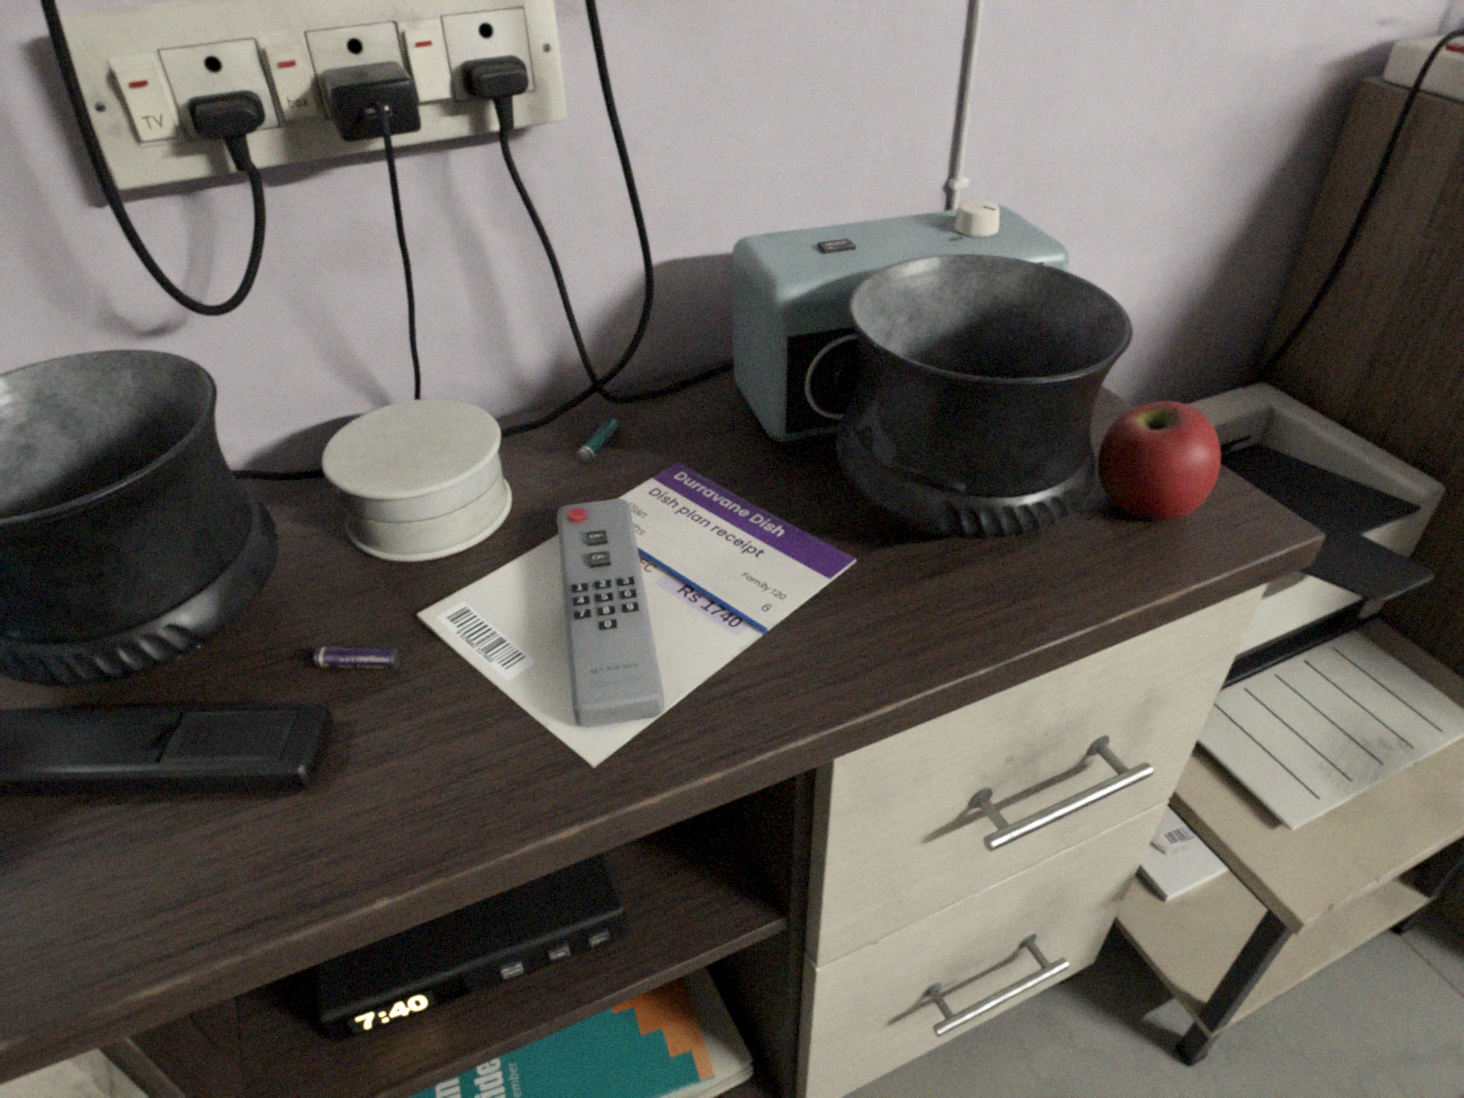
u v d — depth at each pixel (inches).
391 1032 22.85
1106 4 28.33
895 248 24.11
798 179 27.39
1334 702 34.09
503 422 26.81
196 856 16.17
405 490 20.95
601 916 23.55
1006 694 21.38
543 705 18.68
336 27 19.50
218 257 22.09
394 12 19.67
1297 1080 35.53
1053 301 21.92
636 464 25.09
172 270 21.82
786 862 23.74
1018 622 20.31
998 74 28.17
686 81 24.40
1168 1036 36.96
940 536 22.59
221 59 18.81
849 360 24.08
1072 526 22.80
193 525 17.77
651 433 26.24
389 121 19.16
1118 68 29.87
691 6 23.37
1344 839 30.27
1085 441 20.69
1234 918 37.61
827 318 23.20
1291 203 37.08
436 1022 23.04
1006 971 32.45
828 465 24.92
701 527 22.94
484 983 23.20
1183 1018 37.49
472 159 23.28
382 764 17.66
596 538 21.32
